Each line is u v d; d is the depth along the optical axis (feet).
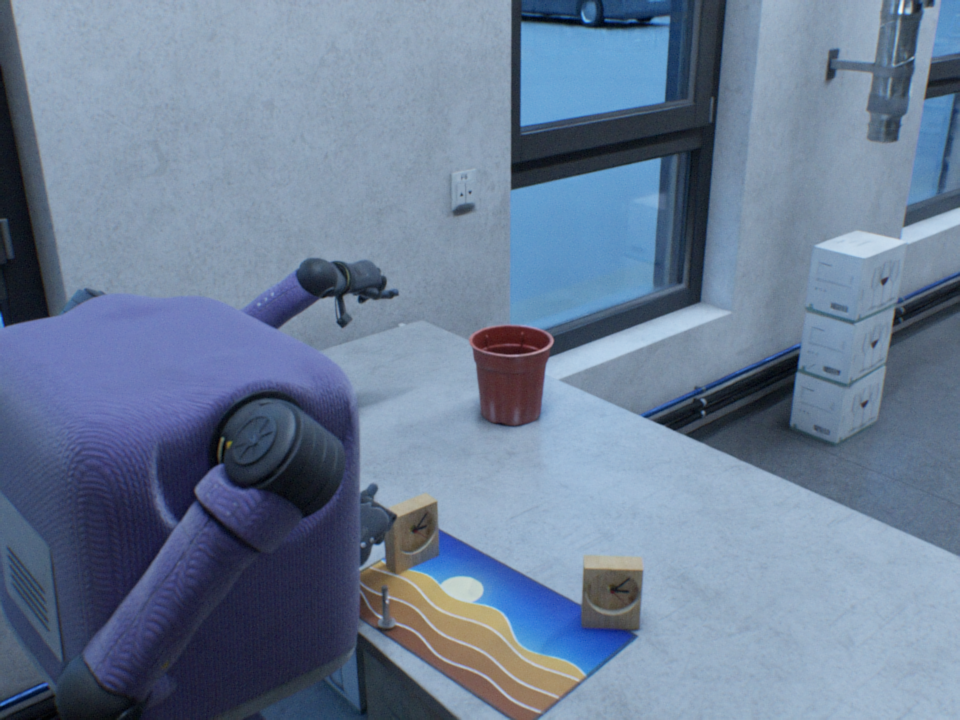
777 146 11.198
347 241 7.727
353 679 6.391
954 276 15.147
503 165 8.560
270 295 5.635
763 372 12.252
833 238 12.638
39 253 6.612
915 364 14.039
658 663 4.284
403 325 8.274
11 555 3.946
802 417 12.066
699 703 4.060
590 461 5.922
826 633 4.456
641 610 4.619
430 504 4.873
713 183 11.308
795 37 10.799
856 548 5.066
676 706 4.045
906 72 10.693
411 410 6.576
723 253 11.463
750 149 10.875
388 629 4.500
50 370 3.593
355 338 8.066
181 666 3.601
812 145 11.667
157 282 6.794
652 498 5.530
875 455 11.622
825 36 11.169
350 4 7.126
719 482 5.684
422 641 4.421
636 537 5.175
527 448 6.078
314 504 3.405
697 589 4.762
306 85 7.089
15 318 6.677
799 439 12.003
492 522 5.319
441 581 4.829
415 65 7.651
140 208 6.559
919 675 4.201
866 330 11.417
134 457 3.258
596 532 5.222
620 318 10.979
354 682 6.393
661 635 4.454
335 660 4.148
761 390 12.595
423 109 7.826
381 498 5.555
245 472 3.295
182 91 6.509
